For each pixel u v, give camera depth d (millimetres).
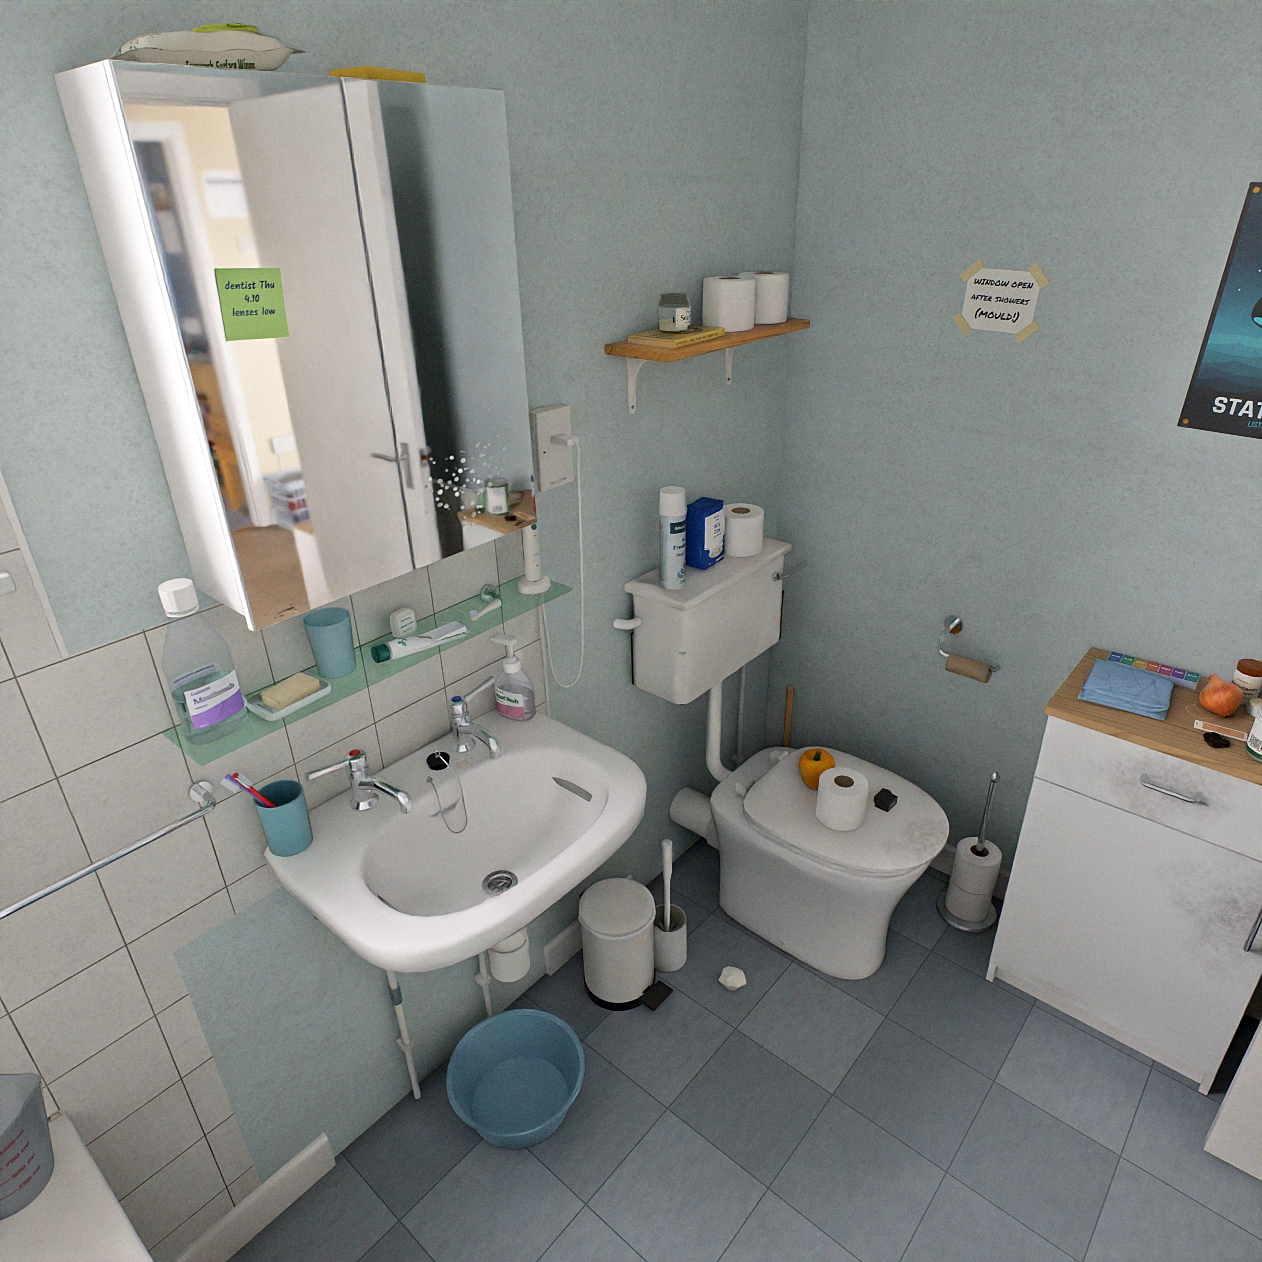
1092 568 1846
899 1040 1925
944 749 2258
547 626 1747
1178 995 1733
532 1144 1720
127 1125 1334
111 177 895
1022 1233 1566
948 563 2061
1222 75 1422
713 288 1714
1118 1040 1910
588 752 1543
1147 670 1761
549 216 1450
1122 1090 1807
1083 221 1626
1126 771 1636
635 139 1547
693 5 1560
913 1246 1552
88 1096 1269
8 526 986
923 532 2074
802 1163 1689
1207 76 1435
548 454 1568
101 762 1143
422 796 1443
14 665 1031
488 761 1528
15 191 903
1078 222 1632
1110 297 1642
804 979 2079
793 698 2419
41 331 956
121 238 932
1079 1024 1950
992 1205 1611
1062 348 1729
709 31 1610
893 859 1812
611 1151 1718
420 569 1458
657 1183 1661
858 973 2063
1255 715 1626
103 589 1083
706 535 1906
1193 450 1644
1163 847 1642
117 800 1175
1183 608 1756
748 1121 1767
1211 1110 1763
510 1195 1647
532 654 1737
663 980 2086
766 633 2122
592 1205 1628
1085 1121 1750
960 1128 1743
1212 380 1583
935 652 2171
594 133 1472
